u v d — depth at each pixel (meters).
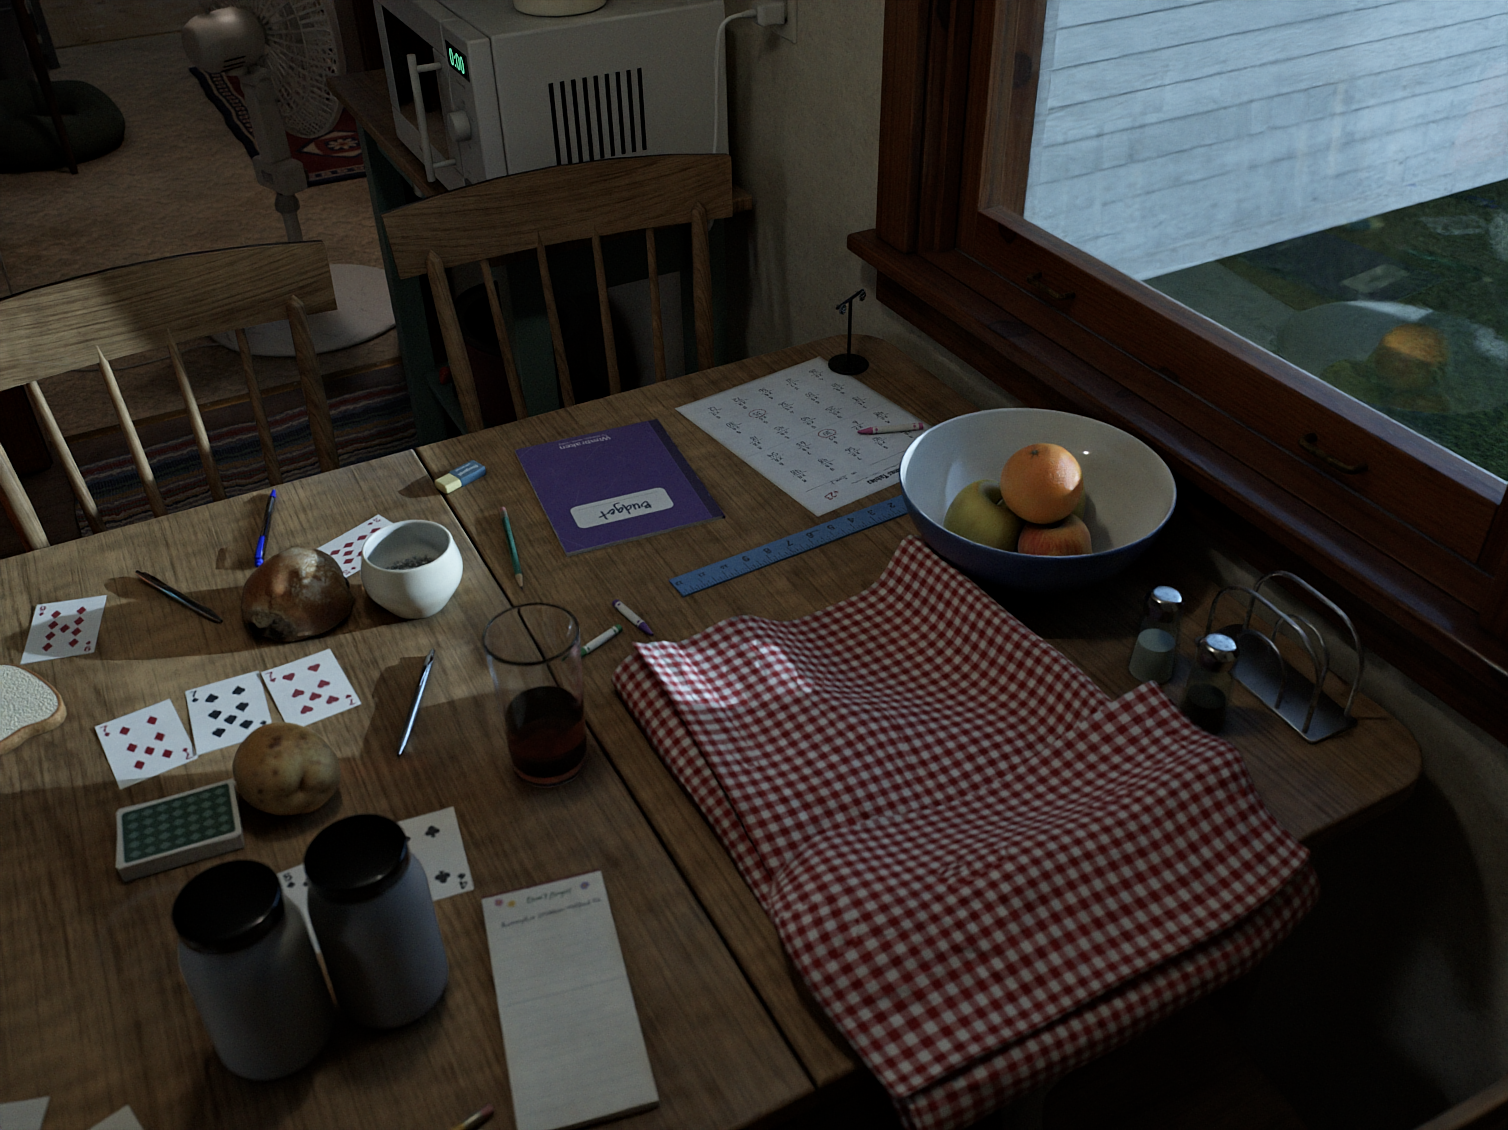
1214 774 0.998
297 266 1.606
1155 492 1.289
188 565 1.344
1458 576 1.124
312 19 2.971
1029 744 1.105
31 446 2.864
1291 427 1.270
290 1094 0.875
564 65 1.756
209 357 3.309
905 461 1.300
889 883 0.944
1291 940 1.418
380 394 3.123
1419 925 1.247
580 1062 0.883
